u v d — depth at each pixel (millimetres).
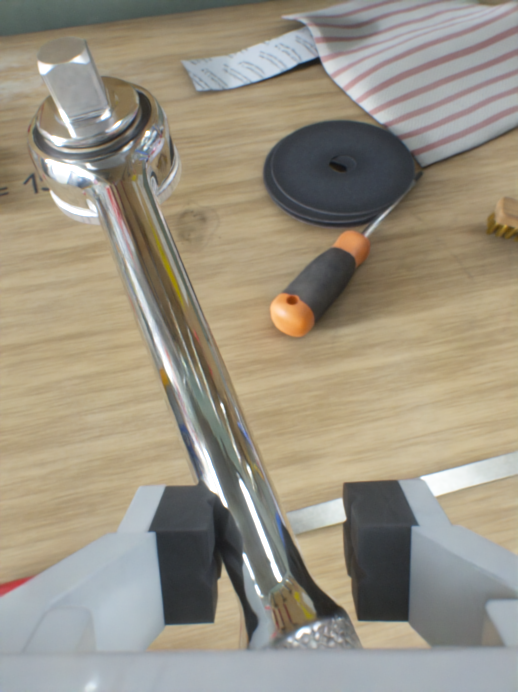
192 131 474
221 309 386
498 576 64
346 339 373
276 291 393
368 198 418
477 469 328
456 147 457
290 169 441
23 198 438
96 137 135
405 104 482
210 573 84
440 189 439
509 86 495
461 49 502
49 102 145
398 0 561
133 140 139
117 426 344
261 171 450
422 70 493
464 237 415
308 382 358
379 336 374
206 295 392
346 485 90
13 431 343
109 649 72
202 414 96
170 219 426
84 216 152
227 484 89
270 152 456
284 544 85
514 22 510
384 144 453
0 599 64
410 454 334
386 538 78
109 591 71
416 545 76
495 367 362
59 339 375
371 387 356
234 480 90
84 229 422
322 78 507
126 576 74
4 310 387
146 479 328
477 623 68
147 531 79
